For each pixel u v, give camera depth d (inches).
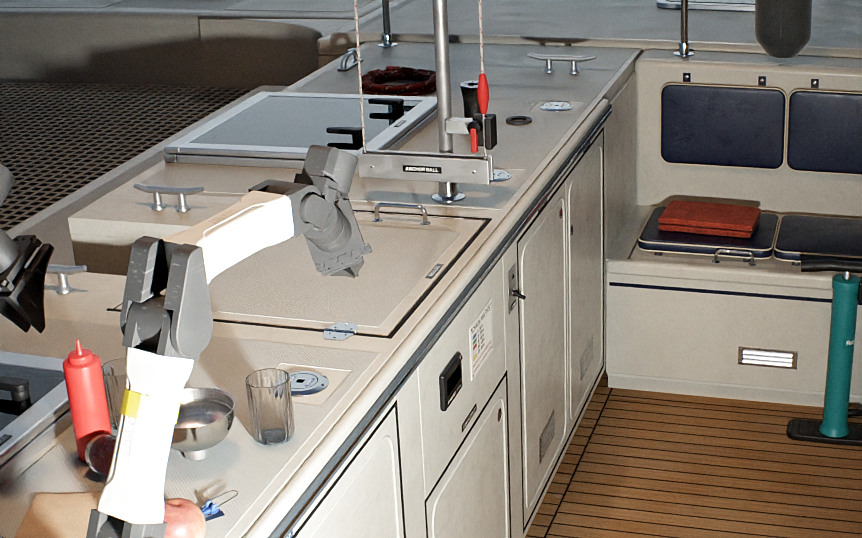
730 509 136.11
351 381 84.34
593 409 159.19
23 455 75.36
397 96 147.17
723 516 134.93
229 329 92.97
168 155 132.55
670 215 161.34
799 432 149.03
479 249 105.92
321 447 76.46
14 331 94.02
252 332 92.32
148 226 115.63
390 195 119.46
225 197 121.32
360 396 82.49
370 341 90.09
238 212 62.17
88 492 72.31
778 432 150.94
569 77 159.43
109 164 174.21
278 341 90.71
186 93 210.20
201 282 58.42
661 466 145.27
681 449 148.57
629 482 142.44
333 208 67.62
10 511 70.53
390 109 147.13
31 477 74.02
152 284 59.16
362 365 86.49
